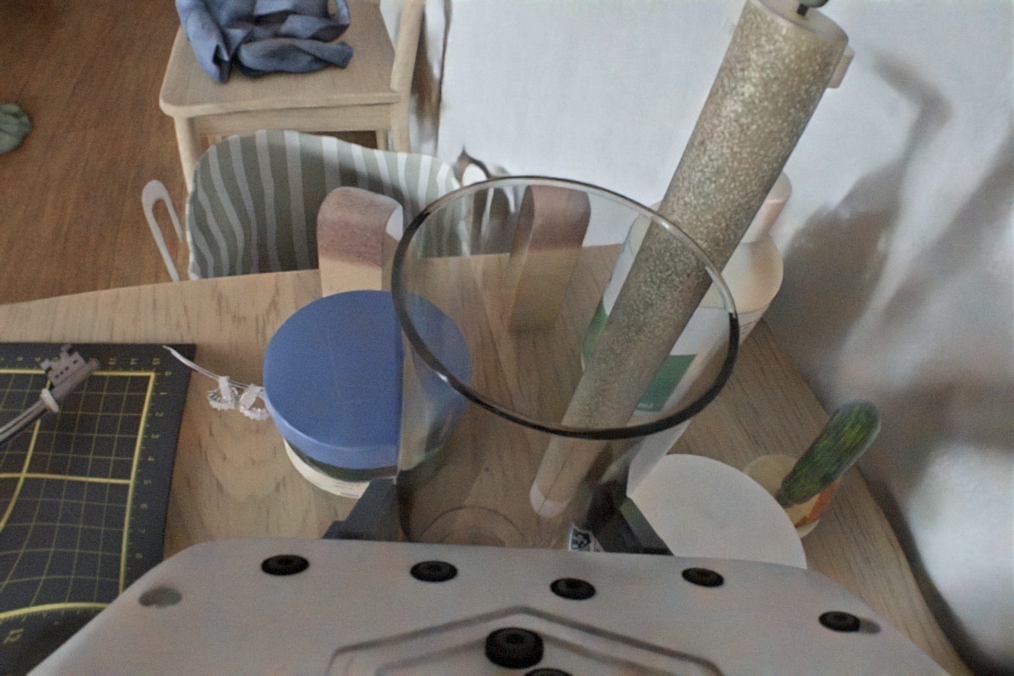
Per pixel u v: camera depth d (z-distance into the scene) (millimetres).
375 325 222
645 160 460
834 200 299
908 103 245
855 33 265
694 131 117
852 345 299
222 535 214
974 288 227
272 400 195
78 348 246
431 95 1105
